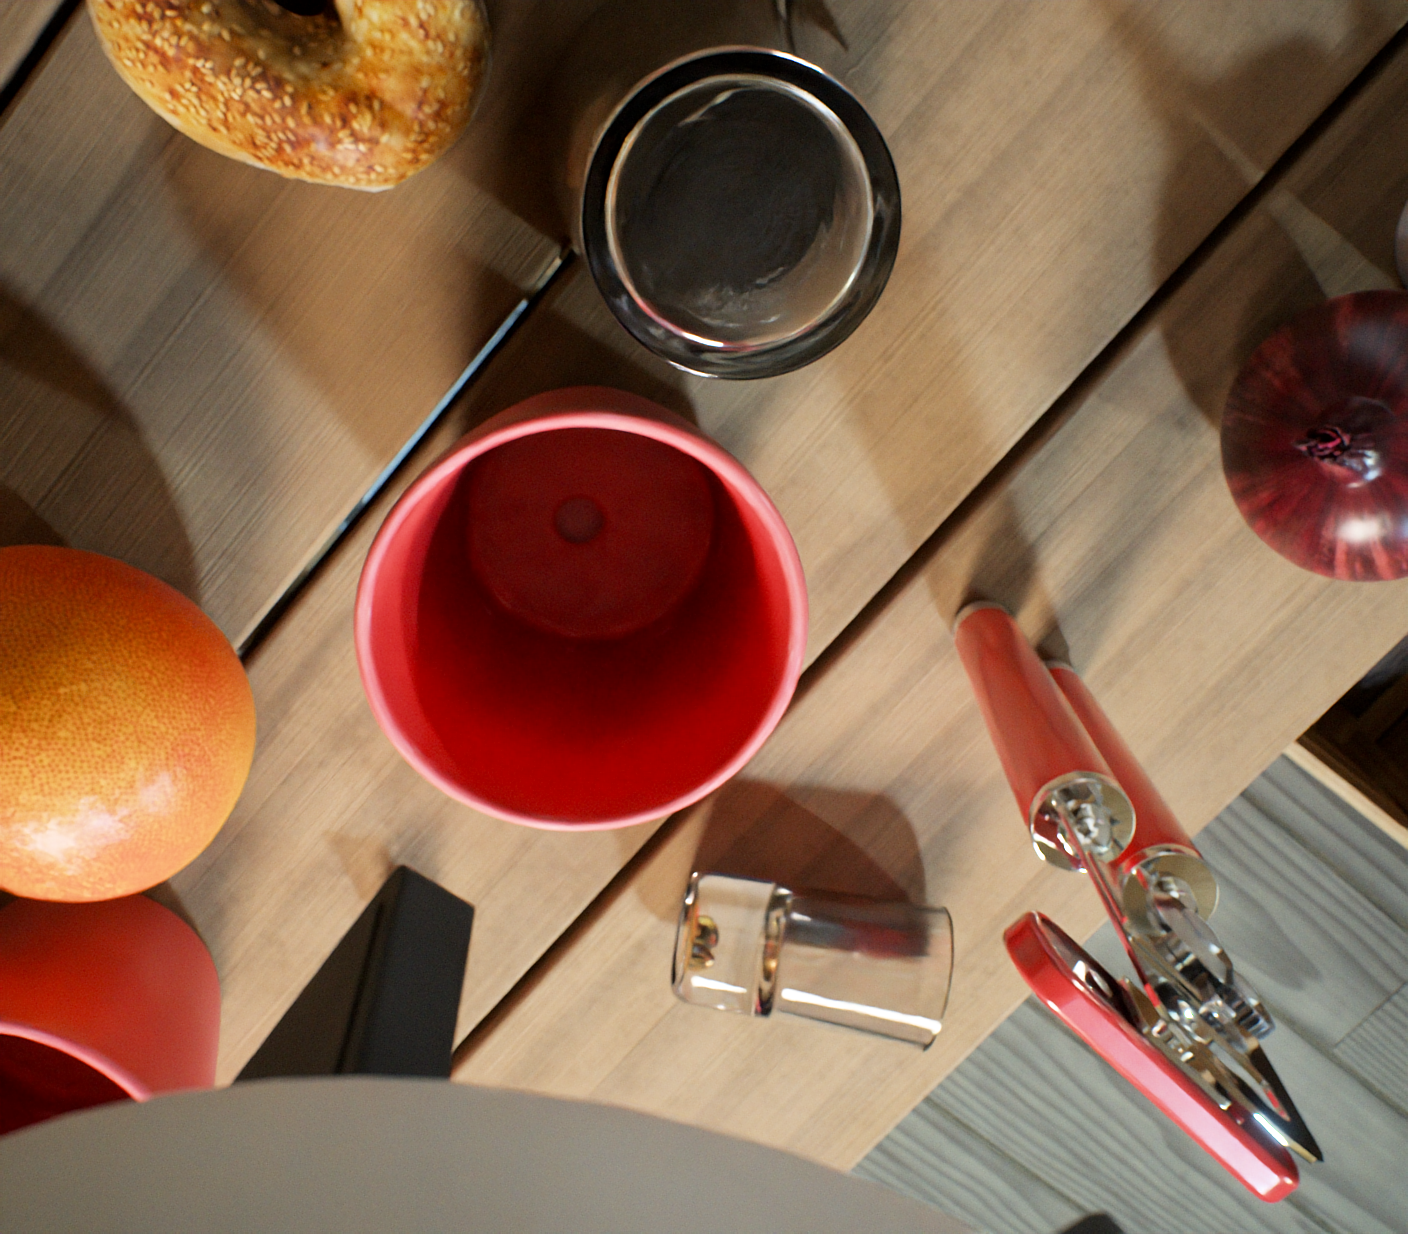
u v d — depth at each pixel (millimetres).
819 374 479
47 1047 533
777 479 489
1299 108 461
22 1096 532
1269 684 522
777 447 486
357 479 482
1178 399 488
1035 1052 1600
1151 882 395
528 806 418
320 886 527
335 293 463
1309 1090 1633
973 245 468
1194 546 504
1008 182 463
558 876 531
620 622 493
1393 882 1556
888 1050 562
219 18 408
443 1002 73
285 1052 77
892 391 482
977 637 480
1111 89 456
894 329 475
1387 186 470
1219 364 485
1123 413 488
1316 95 460
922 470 491
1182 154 463
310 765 513
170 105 424
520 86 447
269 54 412
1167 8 450
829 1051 561
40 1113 530
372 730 510
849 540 497
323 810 518
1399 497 426
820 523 495
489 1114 51
